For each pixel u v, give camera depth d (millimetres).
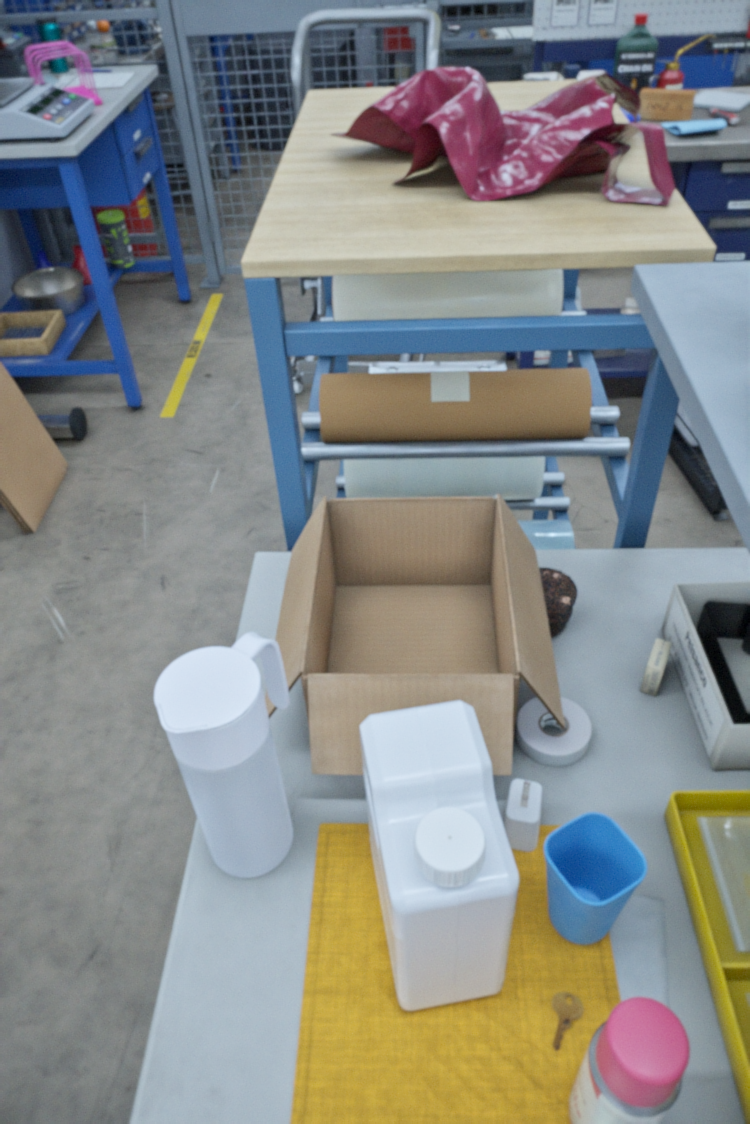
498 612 857
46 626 2210
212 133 4569
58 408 3051
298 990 640
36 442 2603
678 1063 451
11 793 1827
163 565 2373
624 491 1017
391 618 926
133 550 2428
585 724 790
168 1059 608
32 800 1812
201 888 705
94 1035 1451
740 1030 601
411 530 907
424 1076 591
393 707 704
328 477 2655
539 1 2402
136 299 3734
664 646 828
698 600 870
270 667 668
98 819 1770
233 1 3059
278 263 807
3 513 2590
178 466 2739
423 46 3135
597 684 849
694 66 3473
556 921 648
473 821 511
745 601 872
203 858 725
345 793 767
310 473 1123
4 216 3395
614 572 972
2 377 2496
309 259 804
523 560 847
